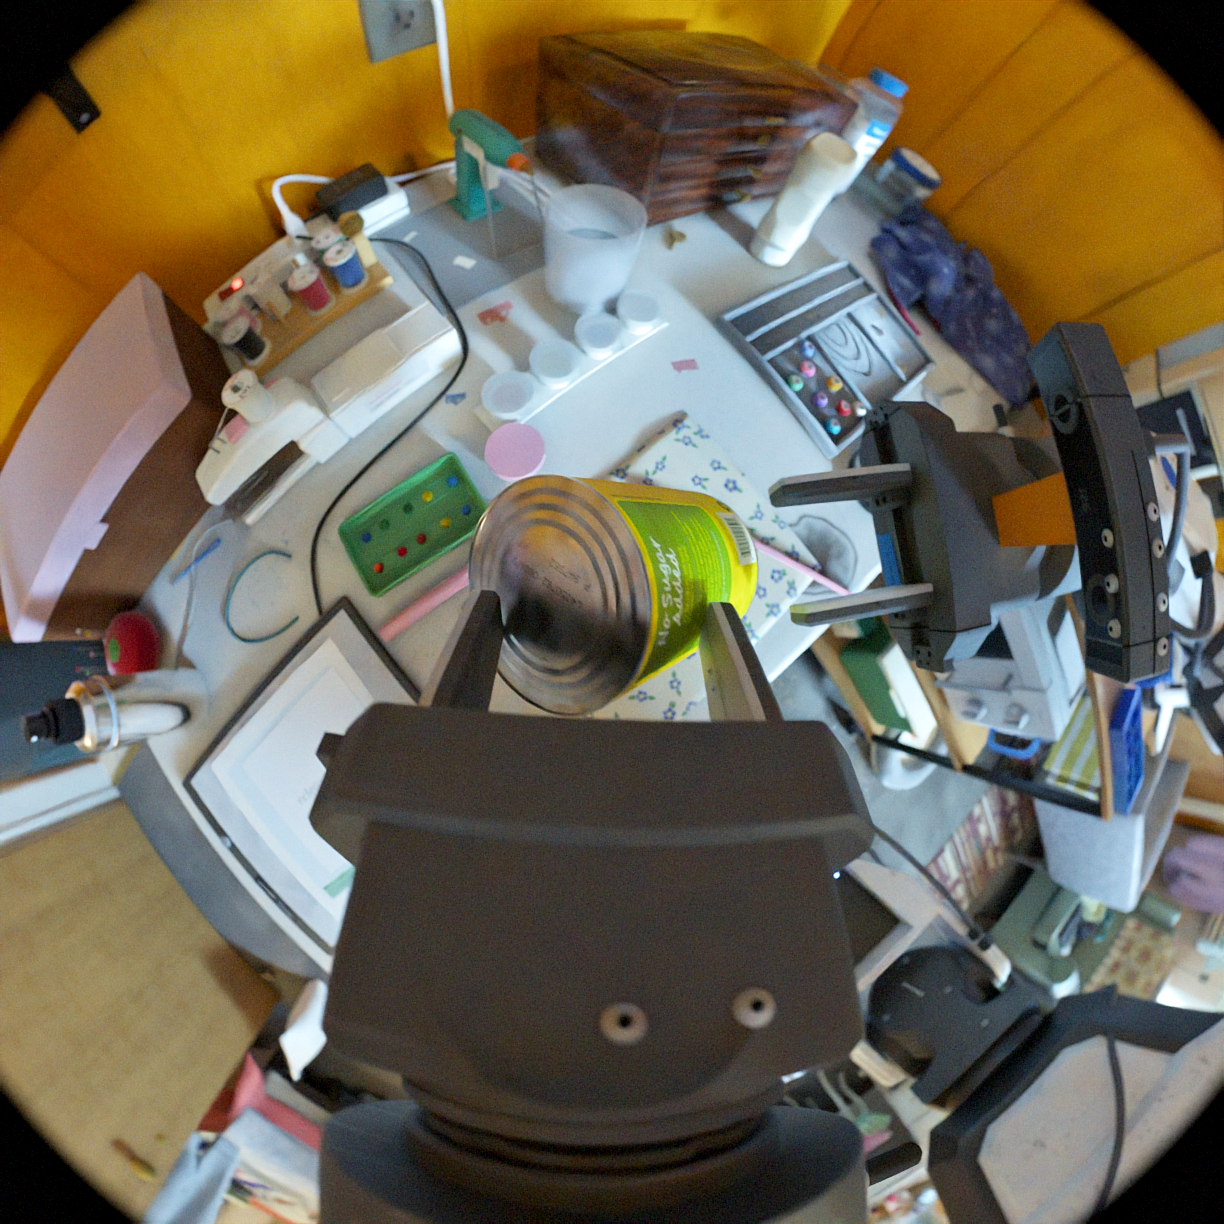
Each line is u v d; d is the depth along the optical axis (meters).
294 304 0.254
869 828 0.070
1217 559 0.224
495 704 0.283
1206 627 0.083
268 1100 0.516
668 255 0.310
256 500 0.248
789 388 0.306
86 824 0.582
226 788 0.243
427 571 0.279
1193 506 0.094
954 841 1.184
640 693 0.295
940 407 0.345
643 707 0.295
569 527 0.122
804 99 0.173
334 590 0.270
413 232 0.278
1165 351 0.185
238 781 0.246
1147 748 0.564
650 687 0.295
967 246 0.378
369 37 0.097
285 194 0.206
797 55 0.250
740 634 0.124
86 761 0.752
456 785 0.066
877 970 0.265
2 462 0.115
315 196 0.214
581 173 0.274
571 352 0.276
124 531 0.182
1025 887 1.103
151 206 0.108
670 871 0.059
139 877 0.675
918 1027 0.206
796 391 0.314
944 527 0.140
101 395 0.129
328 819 0.063
